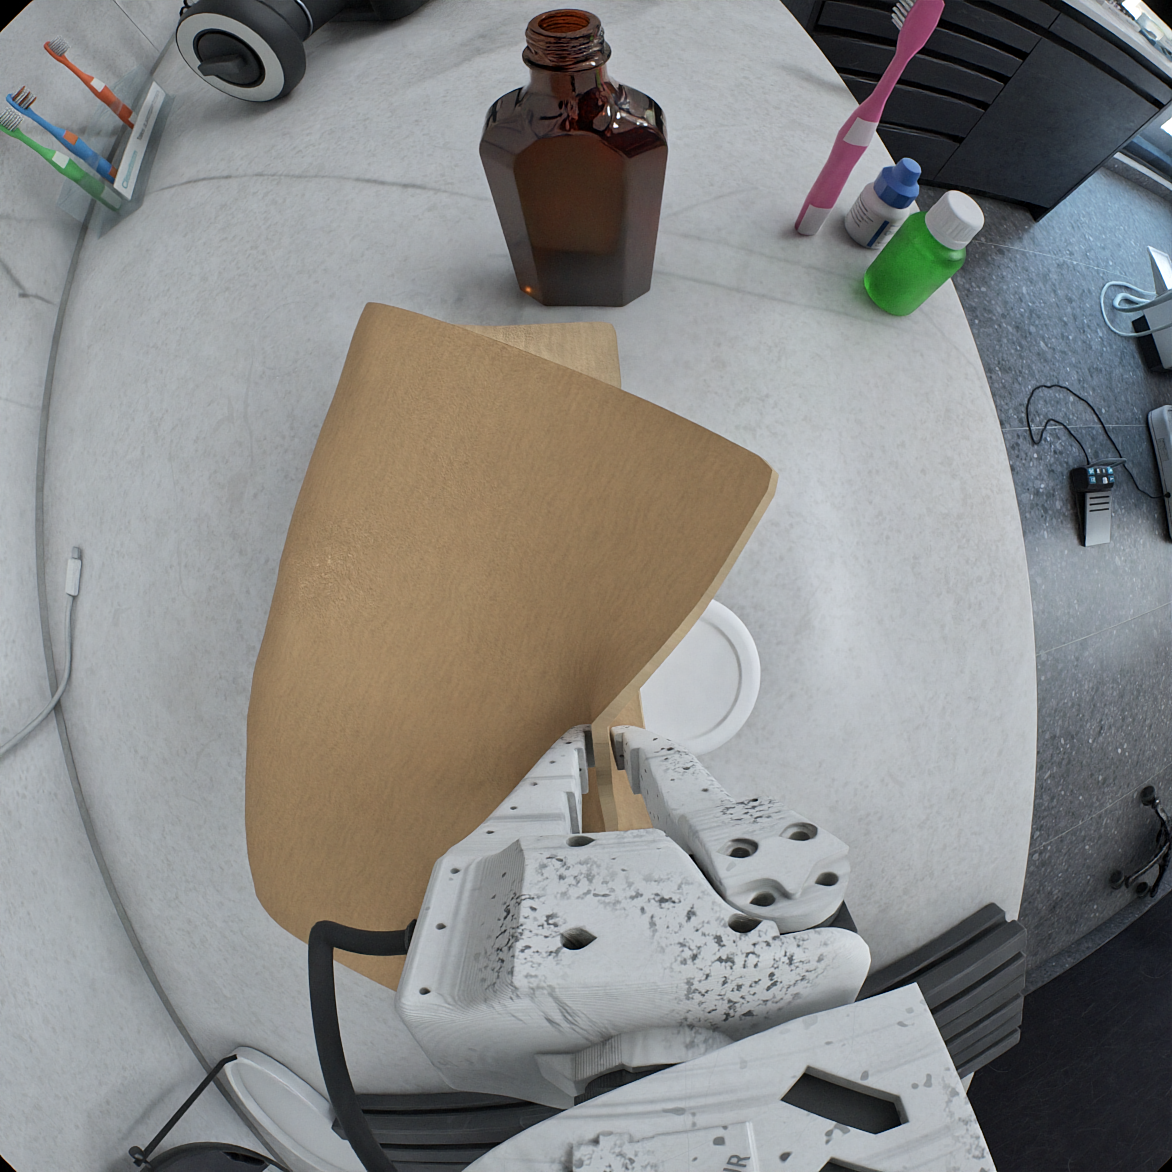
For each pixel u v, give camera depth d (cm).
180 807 25.7
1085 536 114.5
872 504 24.3
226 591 25.4
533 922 6.5
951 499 24.1
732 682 16.7
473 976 6.2
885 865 24.3
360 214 25.1
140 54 22.7
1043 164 83.7
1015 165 88.8
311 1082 25.6
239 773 25.5
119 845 26.0
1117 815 114.6
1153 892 103.6
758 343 24.4
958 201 15.6
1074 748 115.6
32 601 24.9
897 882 24.3
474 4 24.9
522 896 7.0
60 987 16.9
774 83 24.2
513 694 16.5
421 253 25.0
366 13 24.1
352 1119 5.8
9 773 20.0
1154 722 113.9
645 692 16.8
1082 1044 71.2
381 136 25.1
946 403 24.1
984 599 24.1
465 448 16.1
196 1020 26.0
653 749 13.2
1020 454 116.2
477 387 15.8
